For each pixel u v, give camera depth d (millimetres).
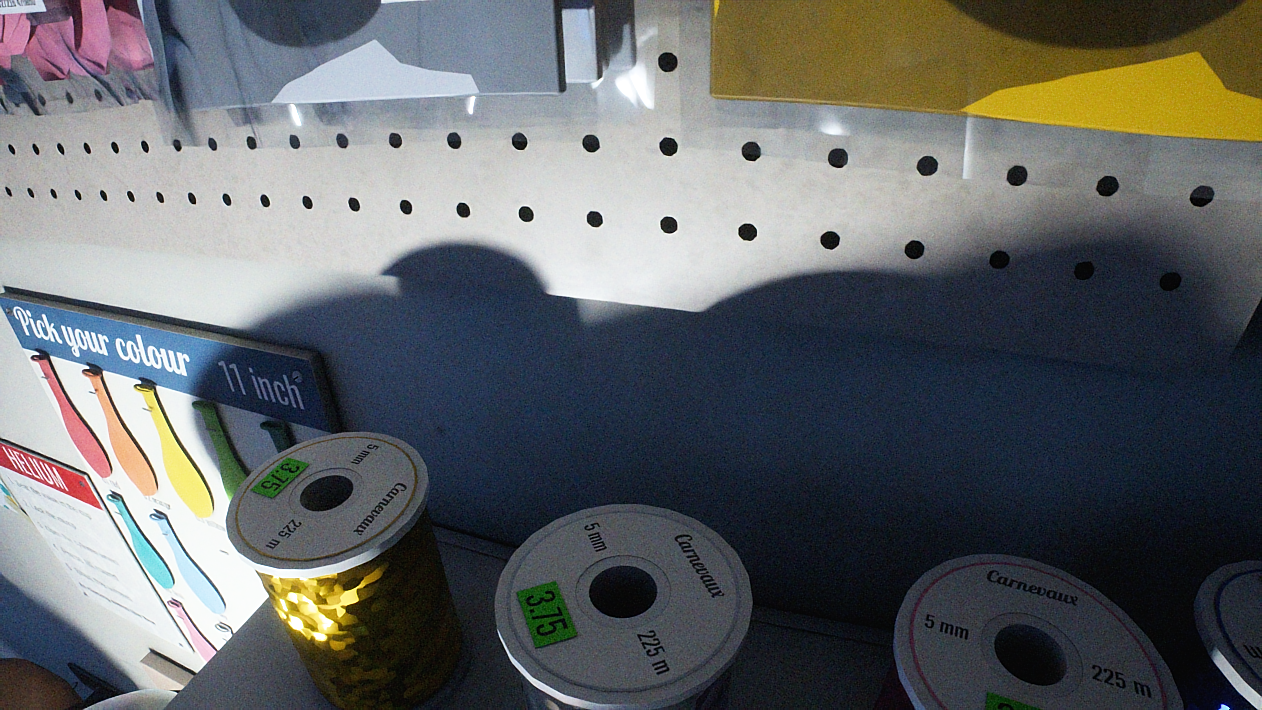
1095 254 165
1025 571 180
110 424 424
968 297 184
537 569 194
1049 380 204
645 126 194
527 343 271
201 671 264
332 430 335
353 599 209
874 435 237
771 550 281
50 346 416
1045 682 162
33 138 298
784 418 247
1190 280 159
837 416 239
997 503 232
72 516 578
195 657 656
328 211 251
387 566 214
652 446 275
